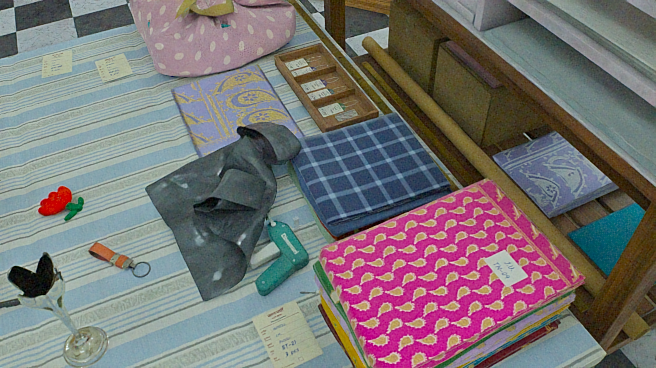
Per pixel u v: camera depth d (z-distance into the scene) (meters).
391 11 1.716
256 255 0.936
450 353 0.668
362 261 0.752
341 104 1.226
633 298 0.884
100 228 1.012
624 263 0.862
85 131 1.208
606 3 0.789
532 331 0.798
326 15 1.694
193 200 1.053
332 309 0.773
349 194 0.979
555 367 0.803
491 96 1.383
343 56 1.363
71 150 1.161
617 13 0.769
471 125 1.509
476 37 0.947
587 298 1.177
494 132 1.484
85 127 1.216
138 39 1.460
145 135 1.187
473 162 1.443
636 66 0.696
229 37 1.315
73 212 1.029
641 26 0.744
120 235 1.001
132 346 0.846
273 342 0.844
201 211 1.006
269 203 0.991
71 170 1.119
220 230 0.969
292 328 0.859
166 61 1.260
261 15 1.330
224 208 0.964
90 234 1.003
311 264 0.944
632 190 0.815
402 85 1.676
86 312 0.890
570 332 0.841
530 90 0.862
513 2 0.848
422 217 0.805
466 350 0.699
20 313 0.890
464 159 1.482
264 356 0.832
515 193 1.340
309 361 0.822
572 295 0.768
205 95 1.258
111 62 1.384
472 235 0.780
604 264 1.228
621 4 0.786
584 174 1.389
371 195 0.979
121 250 0.975
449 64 1.511
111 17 2.452
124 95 1.289
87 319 0.884
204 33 1.294
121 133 1.194
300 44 1.415
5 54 2.274
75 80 1.338
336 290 0.730
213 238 0.984
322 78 1.296
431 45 1.565
